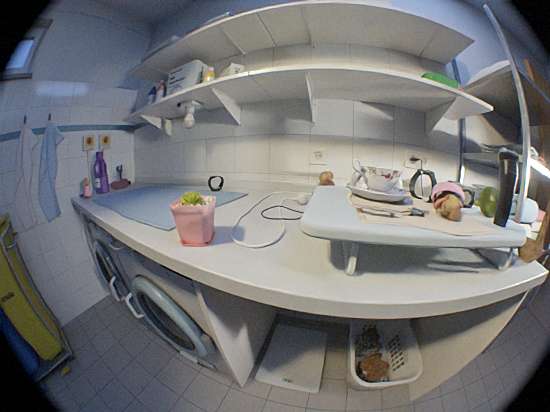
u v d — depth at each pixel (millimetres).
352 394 454
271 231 386
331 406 406
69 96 408
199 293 321
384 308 169
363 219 208
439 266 216
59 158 481
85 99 555
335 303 186
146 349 589
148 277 472
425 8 308
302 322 1014
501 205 145
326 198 325
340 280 221
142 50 845
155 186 934
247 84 557
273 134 806
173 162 1028
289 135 787
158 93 735
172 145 999
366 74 401
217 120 867
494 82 197
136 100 1027
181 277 384
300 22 461
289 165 823
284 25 488
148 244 279
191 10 691
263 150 840
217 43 593
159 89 728
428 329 516
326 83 523
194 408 339
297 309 204
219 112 852
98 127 756
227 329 424
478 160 445
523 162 156
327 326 966
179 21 742
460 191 214
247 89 609
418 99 461
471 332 240
